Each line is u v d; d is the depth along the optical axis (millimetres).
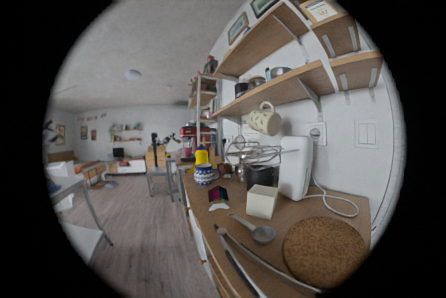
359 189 134
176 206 1459
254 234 135
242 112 572
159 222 1025
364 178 125
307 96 277
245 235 140
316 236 89
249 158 137
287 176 235
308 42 212
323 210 149
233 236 140
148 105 2968
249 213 196
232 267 80
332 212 130
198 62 1382
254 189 209
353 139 166
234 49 390
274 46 335
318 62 122
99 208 795
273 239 111
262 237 128
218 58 969
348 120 175
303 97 292
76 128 1473
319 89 211
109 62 698
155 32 617
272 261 80
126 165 2449
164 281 301
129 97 2059
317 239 83
